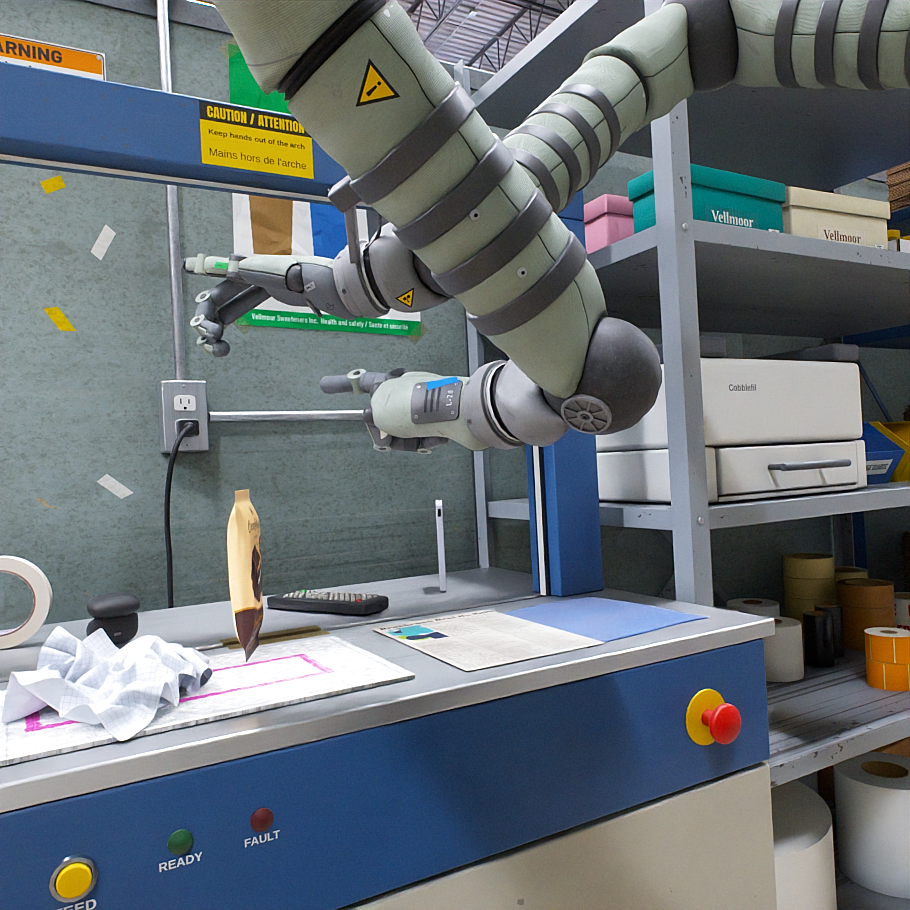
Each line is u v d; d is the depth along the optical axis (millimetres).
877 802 1371
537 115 643
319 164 902
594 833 727
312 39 352
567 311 432
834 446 1183
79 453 1177
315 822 595
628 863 746
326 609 1020
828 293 1419
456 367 1508
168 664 675
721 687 815
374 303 621
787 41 641
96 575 1184
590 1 1134
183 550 1247
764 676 848
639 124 699
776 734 1180
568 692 717
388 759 626
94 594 1182
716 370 1067
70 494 1170
